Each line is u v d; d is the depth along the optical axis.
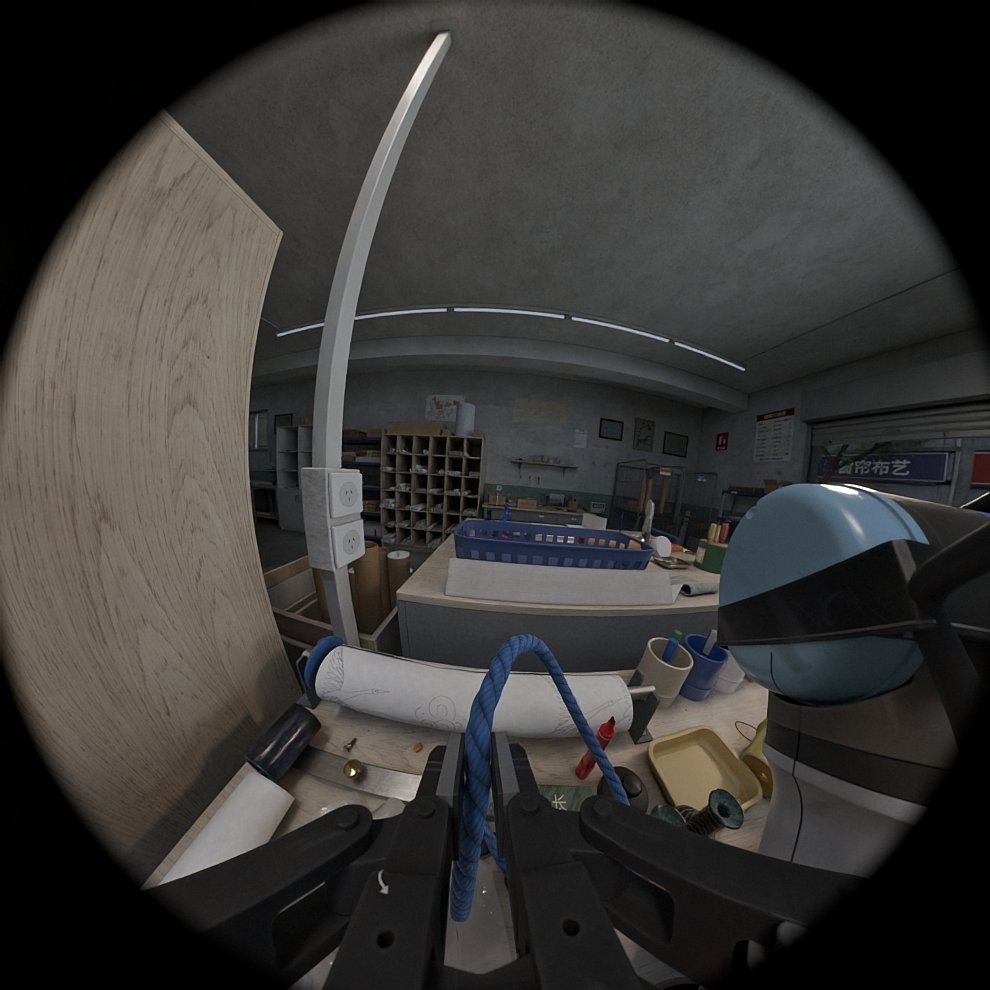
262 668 0.224
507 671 0.089
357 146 0.380
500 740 0.063
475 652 0.438
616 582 0.441
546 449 3.128
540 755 0.216
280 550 2.229
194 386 0.131
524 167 0.543
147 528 0.103
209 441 0.160
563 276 1.229
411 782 0.163
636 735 0.222
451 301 1.582
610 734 0.165
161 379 0.097
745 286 0.823
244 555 0.217
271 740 0.134
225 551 0.190
